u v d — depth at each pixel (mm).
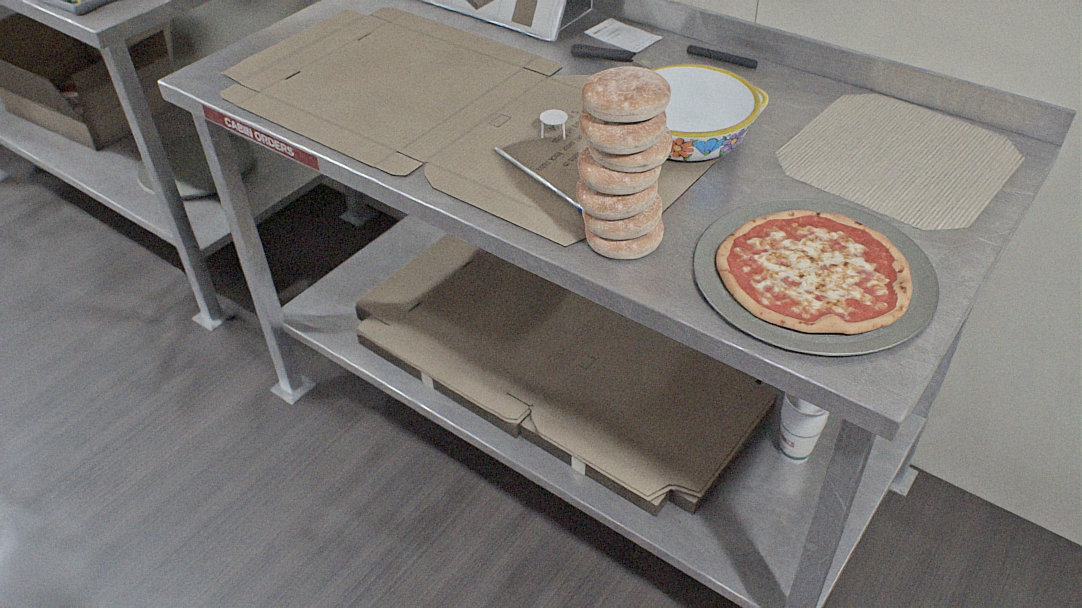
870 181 1372
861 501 1694
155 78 2733
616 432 1770
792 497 1705
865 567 1846
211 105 1600
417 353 1945
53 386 2282
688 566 1607
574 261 1256
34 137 2728
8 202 2877
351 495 2012
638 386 1857
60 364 2338
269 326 2077
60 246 2703
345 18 1834
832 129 1482
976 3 1403
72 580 1875
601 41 1735
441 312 2038
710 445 1741
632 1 1769
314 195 2859
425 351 1949
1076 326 1604
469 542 1915
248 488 2034
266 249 2665
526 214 1333
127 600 1838
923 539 1890
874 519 1929
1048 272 1579
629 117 1092
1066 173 1465
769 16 1628
